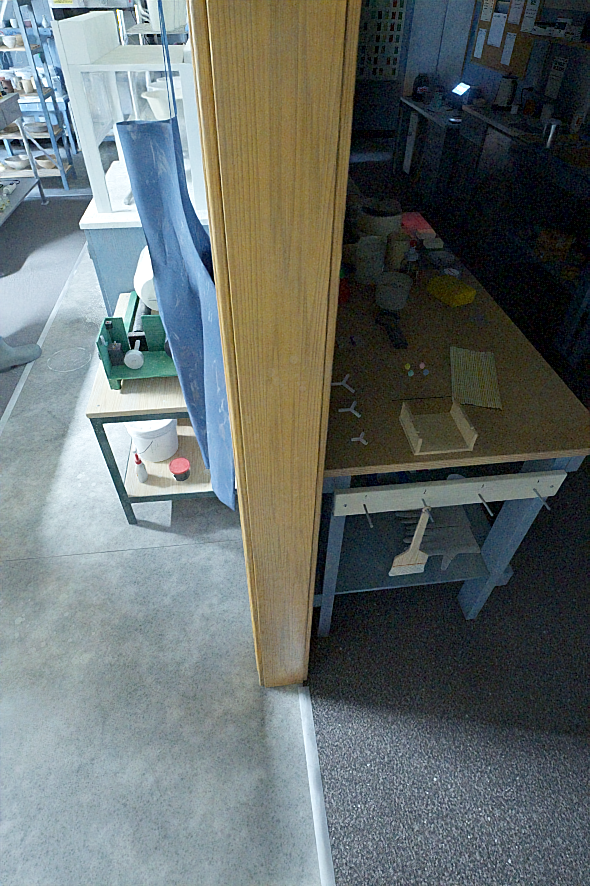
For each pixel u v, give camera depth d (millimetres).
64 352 2828
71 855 1210
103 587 1755
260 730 1430
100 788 1316
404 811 1292
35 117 6135
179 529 1944
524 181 3392
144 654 1584
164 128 746
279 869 1201
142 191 826
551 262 3096
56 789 1311
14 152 6004
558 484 1161
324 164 501
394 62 6185
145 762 1364
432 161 4416
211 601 1724
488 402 1149
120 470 2167
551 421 1121
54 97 4687
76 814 1272
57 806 1284
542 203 3517
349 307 1488
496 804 1305
